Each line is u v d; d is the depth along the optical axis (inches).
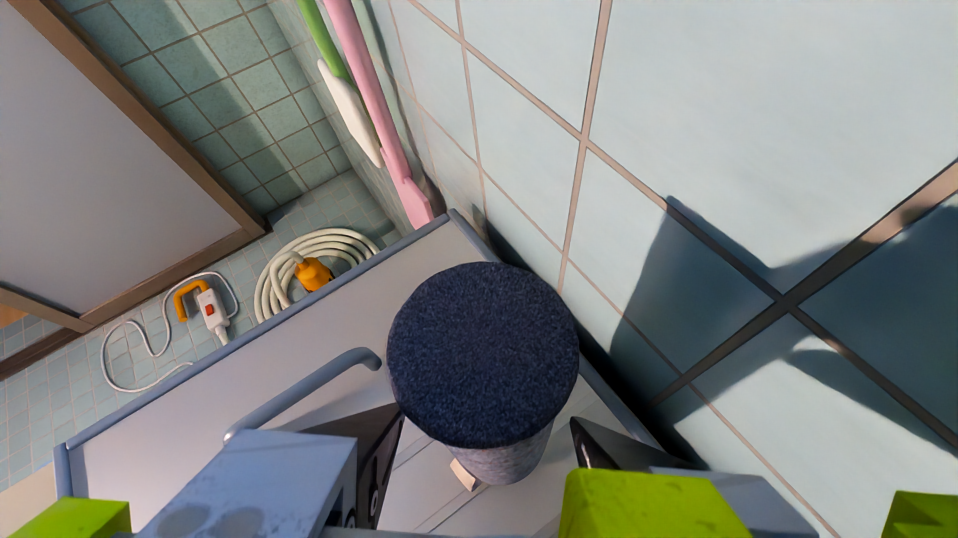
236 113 39.14
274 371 12.50
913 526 2.50
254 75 37.72
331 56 18.08
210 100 37.10
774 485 8.06
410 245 14.31
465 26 8.49
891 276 4.08
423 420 4.55
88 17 29.02
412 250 14.19
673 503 2.21
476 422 4.49
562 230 9.89
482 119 10.30
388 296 13.39
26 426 38.81
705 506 2.21
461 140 12.43
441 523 10.10
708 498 2.27
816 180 4.18
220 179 41.01
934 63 3.01
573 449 10.62
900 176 3.56
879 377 4.80
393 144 16.91
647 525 2.05
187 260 44.04
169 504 2.38
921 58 3.05
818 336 5.22
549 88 7.20
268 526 2.29
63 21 26.95
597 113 6.48
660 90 5.21
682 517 2.12
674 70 4.88
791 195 4.50
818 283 4.81
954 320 3.82
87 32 28.85
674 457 4.22
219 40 34.33
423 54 11.26
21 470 36.80
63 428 38.35
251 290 43.89
